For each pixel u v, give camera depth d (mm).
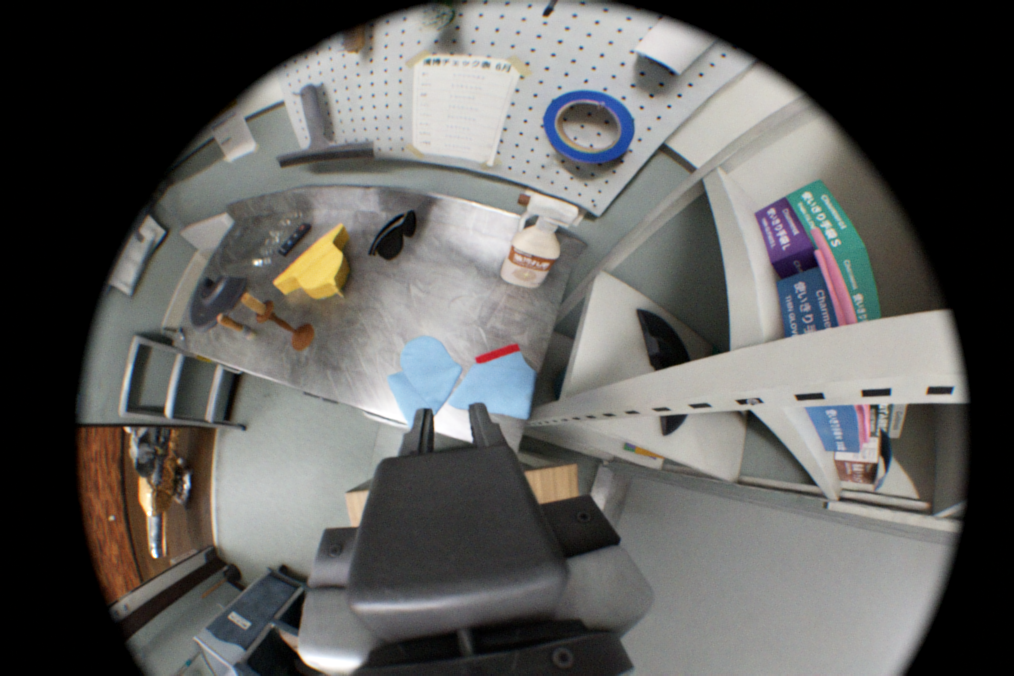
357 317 389
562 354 868
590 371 478
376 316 399
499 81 89
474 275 443
